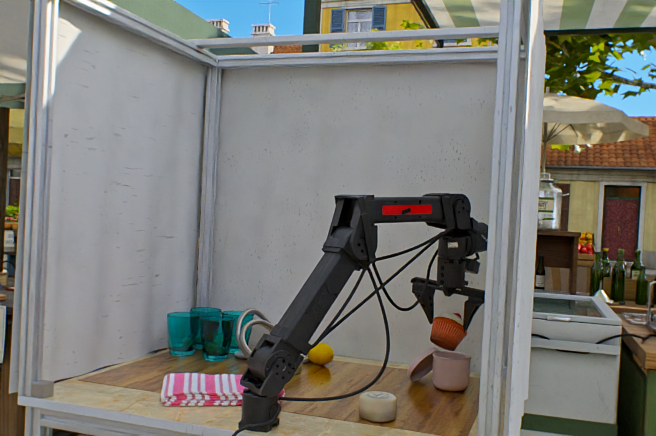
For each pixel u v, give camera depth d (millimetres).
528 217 1132
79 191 1423
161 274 1743
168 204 1750
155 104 1665
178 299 1809
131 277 1602
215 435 1138
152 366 1555
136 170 1606
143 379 1433
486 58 1628
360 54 1731
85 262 1445
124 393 1321
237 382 1399
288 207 1837
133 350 1621
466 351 1689
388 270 1752
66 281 1403
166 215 1745
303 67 1824
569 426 1829
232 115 1898
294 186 1833
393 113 1742
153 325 1726
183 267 1820
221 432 1134
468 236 1372
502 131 993
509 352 1065
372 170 1763
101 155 1475
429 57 1673
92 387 1353
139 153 1614
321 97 1813
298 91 1829
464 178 1679
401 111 1737
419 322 1714
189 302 1867
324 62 1763
